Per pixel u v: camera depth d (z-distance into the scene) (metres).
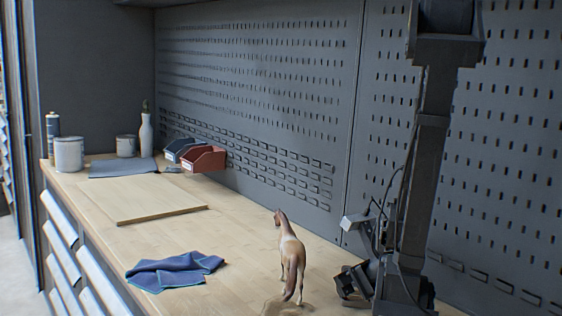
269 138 1.401
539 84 0.743
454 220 0.903
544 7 0.723
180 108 1.915
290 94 1.293
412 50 0.488
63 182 1.590
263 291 0.946
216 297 0.911
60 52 1.835
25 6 1.898
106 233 1.184
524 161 0.777
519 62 0.766
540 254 0.770
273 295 0.933
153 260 1.049
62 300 1.883
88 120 1.971
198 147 1.657
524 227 0.866
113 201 1.388
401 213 0.748
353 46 1.076
